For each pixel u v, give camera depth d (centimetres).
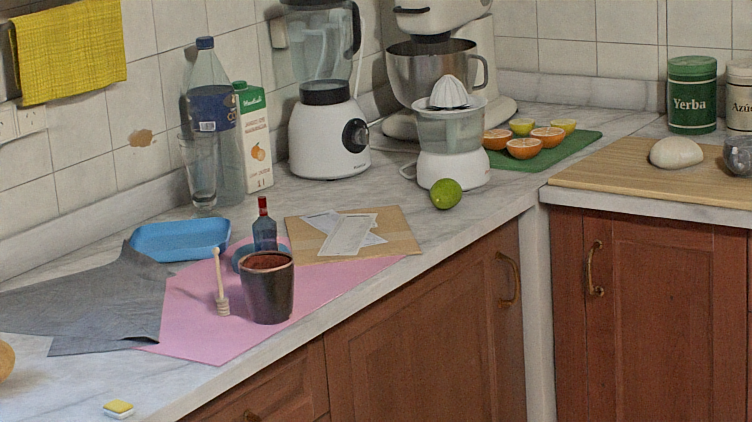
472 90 323.1
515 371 293.7
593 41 336.1
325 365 238.8
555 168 294.9
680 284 276.4
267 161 295.2
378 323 250.2
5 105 248.6
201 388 206.8
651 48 328.5
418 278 258.9
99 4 258.1
